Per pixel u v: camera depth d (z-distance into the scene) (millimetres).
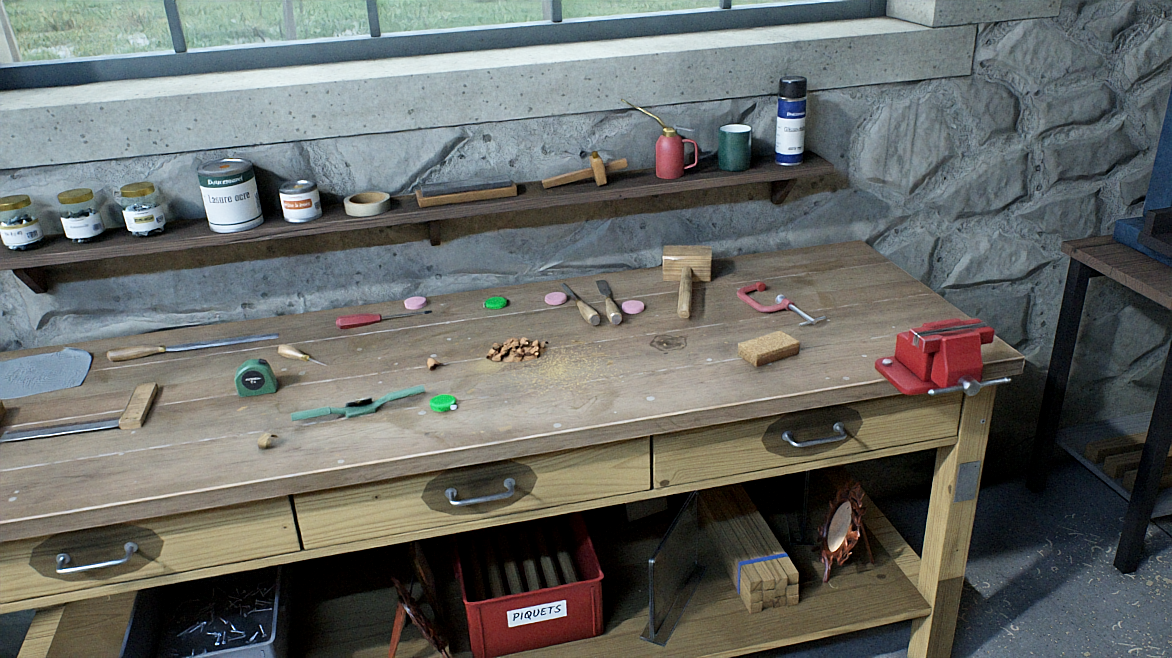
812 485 2617
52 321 2109
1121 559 2560
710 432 1822
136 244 1953
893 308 2098
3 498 1590
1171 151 2446
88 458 1690
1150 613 2431
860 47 2265
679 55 2172
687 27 2377
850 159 2392
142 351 2024
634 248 2360
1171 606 2449
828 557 2290
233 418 1793
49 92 2041
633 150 2250
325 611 2252
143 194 1944
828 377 1837
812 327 2032
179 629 2190
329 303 2239
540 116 2159
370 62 2199
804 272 2298
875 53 2280
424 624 1994
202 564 1690
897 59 2300
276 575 2346
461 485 1744
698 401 1777
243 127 2022
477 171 2185
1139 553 2540
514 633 2078
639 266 2384
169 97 1964
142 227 1963
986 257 2616
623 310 2138
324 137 2070
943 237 2556
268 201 2105
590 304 2184
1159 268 2399
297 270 2187
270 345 2064
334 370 1948
